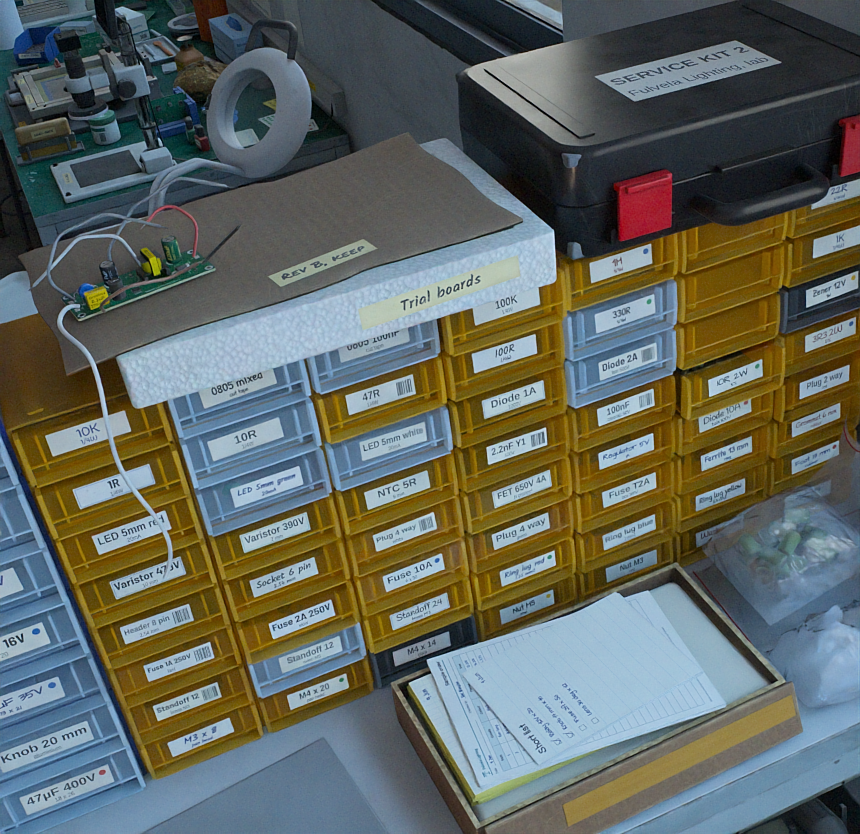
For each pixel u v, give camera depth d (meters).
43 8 4.006
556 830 0.823
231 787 0.909
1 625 0.782
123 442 0.764
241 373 0.722
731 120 0.789
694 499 1.110
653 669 0.889
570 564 0.991
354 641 1.021
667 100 0.813
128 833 0.888
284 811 0.886
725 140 0.795
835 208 0.892
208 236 0.794
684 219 0.819
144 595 0.837
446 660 0.921
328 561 0.876
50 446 0.731
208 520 0.809
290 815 0.883
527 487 0.917
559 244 0.812
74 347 0.697
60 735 0.853
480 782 0.826
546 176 0.793
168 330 0.700
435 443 0.857
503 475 0.961
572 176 0.773
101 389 0.683
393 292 0.733
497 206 0.785
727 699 0.883
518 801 0.832
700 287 1.080
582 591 1.009
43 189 2.843
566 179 0.775
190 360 0.704
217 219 0.813
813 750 0.888
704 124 0.784
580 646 0.916
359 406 0.810
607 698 0.872
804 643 0.923
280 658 0.908
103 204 2.766
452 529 1.056
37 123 2.967
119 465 0.714
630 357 0.889
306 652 0.915
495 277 0.755
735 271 1.018
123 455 0.759
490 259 0.747
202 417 0.778
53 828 0.899
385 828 0.865
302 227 0.789
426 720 0.884
